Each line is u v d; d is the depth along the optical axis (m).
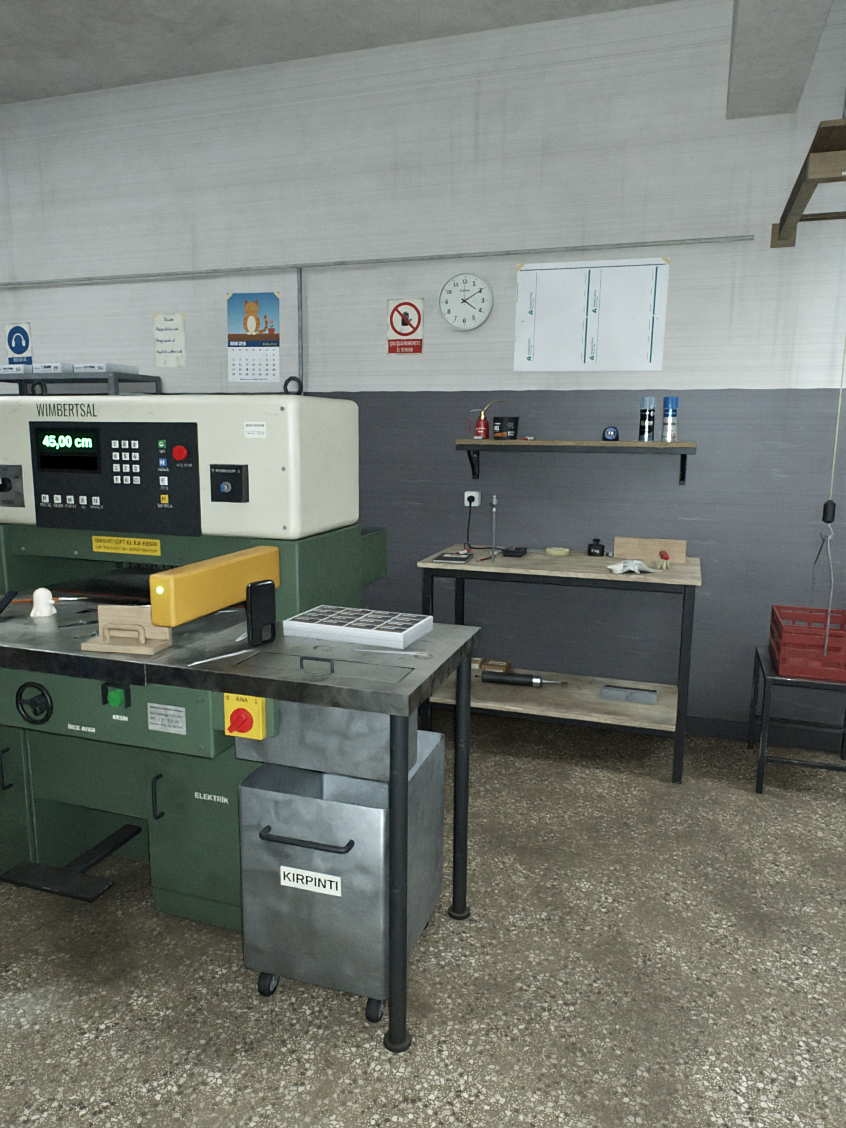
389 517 4.233
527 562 3.564
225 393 4.430
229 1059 1.864
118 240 4.494
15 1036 1.928
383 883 1.870
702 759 3.598
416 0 3.438
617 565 3.313
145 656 1.979
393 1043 1.901
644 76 3.513
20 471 2.579
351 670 1.883
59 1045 1.901
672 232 3.576
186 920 2.388
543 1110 1.732
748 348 3.552
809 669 3.160
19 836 2.543
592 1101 1.757
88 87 4.351
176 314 4.449
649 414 3.597
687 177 3.521
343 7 3.501
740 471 3.643
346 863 1.890
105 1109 1.724
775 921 2.410
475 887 2.574
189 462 2.358
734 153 3.448
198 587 1.936
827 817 3.065
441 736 2.303
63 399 2.491
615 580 3.296
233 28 3.694
